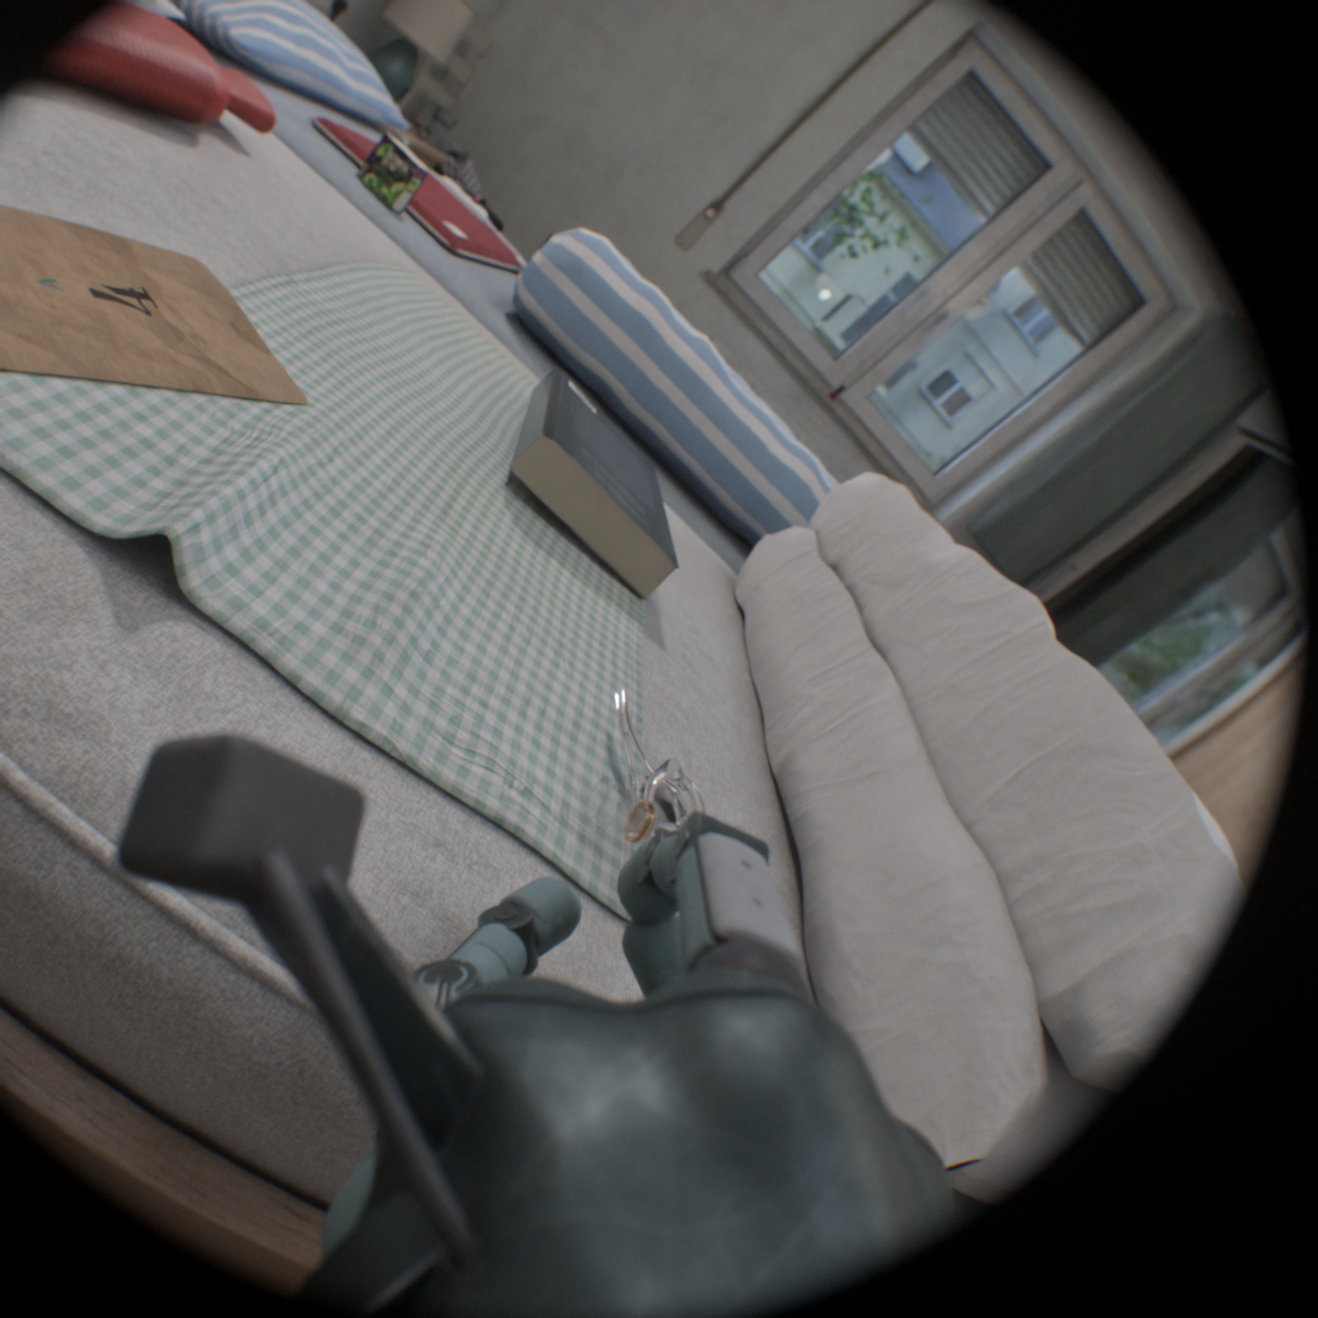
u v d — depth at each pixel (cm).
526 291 87.8
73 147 37.1
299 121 87.0
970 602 45.2
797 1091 7.3
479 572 38.0
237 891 7.0
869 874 35.5
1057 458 235.4
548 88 222.7
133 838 7.1
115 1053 20.5
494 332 85.5
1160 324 226.8
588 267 85.4
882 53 198.5
